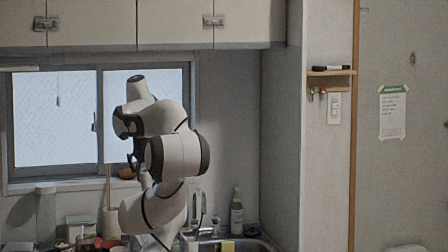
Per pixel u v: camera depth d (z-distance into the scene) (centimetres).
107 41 330.7
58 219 368.3
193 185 384.6
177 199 267.9
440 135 433.6
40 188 352.7
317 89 396.0
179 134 268.0
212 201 388.3
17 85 368.8
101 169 380.6
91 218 362.5
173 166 263.6
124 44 332.7
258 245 381.2
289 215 354.9
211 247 380.9
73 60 332.4
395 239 433.0
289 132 352.1
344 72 390.8
